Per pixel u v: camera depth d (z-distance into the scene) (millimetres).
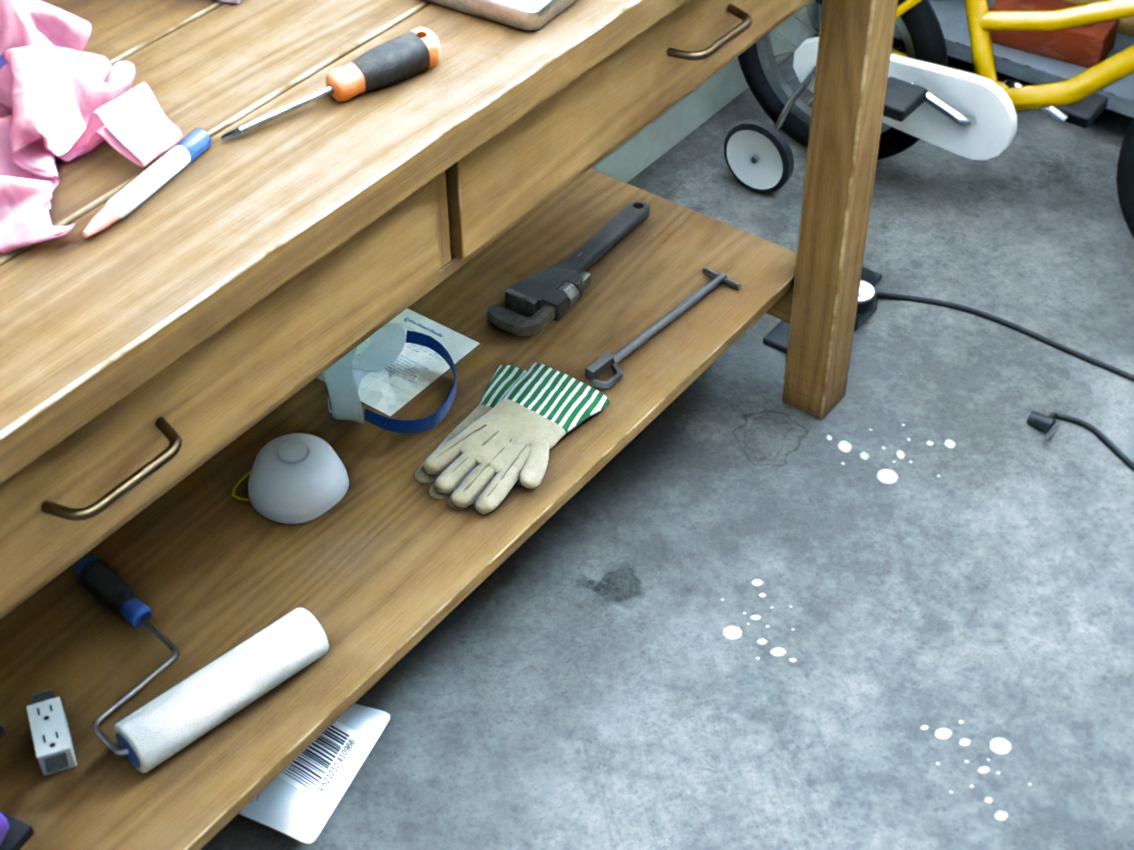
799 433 2403
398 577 1902
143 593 1886
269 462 1962
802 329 2343
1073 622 2135
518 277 2317
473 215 1471
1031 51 3000
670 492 2316
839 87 2075
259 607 1869
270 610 1866
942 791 1945
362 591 1886
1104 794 1939
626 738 2005
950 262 2704
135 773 1702
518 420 2059
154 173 1266
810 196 2201
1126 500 2298
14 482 1140
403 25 1463
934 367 2510
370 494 2002
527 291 2244
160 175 1269
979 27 2602
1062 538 2245
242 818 1923
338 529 1959
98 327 1153
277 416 2106
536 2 1486
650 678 2073
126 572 1910
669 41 1629
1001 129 2618
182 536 1952
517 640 2119
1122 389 2471
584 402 2088
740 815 1922
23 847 1636
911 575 2198
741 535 2254
